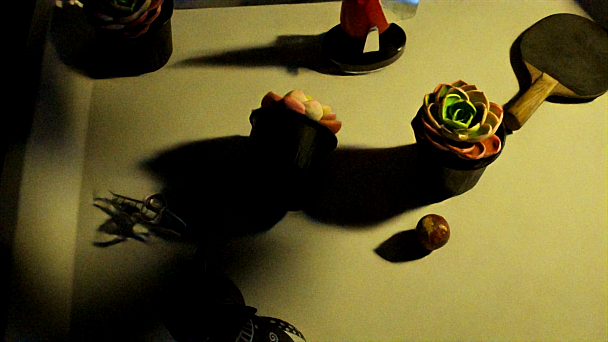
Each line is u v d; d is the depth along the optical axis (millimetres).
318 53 1011
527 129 969
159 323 747
